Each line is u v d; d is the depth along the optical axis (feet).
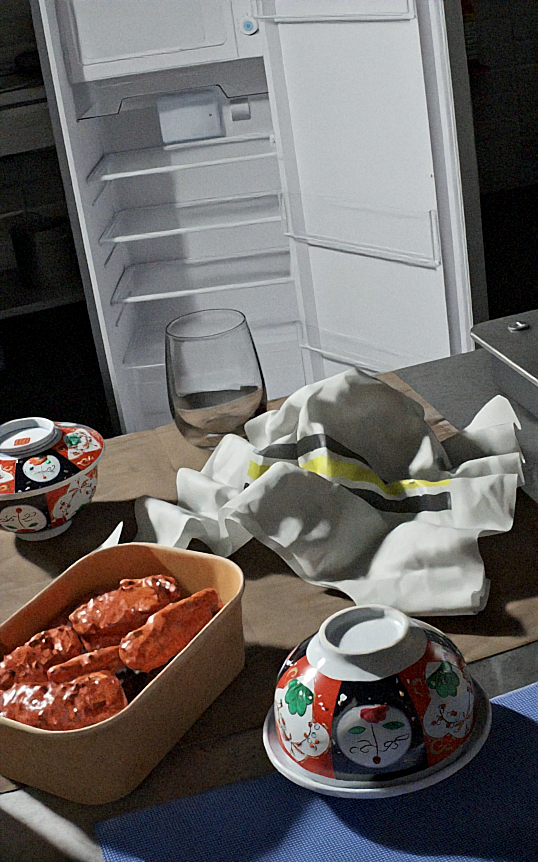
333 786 1.723
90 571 2.269
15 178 13.585
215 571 2.208
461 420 3.029
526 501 2.587
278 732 1.810
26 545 2.717
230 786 1.854
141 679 1.984
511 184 15.371
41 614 2.153
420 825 1.703
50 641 2.052
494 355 3.124
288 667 1.819
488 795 1.741
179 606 2.032
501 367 3.095
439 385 3.257
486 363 3.355
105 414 10.962
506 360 2.954
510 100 14.961
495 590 2.281
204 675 2.022
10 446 2.689
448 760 1.723
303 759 1.744
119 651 1.972
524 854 1.605
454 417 3.052
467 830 1.675
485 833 1.662
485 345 3.068
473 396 3.157
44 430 2.749
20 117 11.598
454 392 3.199
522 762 1.798
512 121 15.069
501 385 3.123
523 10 14.586
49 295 12.554
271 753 1.799
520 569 2.336
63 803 1.866
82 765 1.802
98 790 1.833
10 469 2.594
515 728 1.879
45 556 2.657
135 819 1.800
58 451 2.643
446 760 1.720
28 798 1.886
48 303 12.415
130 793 1.873
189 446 3.107
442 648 1.787
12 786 1.916
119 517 2.788
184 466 2.999
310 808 1.775
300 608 2.324
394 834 1.693
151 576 2.190
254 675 2.136
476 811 1.711
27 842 1.784
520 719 1.899
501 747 1.841
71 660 1.954
